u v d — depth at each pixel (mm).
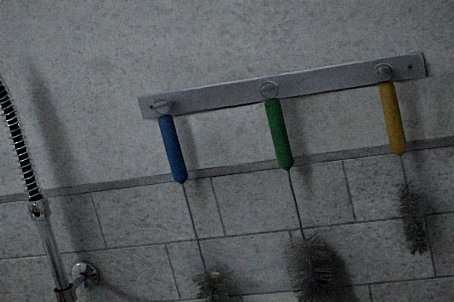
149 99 1498
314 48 1405
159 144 1525
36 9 1513
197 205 1536
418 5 1342
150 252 1588
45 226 1530
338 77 1401
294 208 1490
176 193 1540
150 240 1581
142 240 1585
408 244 1455
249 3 1412
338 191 1460
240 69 1448
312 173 1463
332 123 1433
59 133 1571
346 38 1387
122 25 1480
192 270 1533
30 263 1665
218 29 1438
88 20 1494
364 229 1468
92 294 1647
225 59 1450
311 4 1386
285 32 1410
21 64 1551
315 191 1471
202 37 1449
